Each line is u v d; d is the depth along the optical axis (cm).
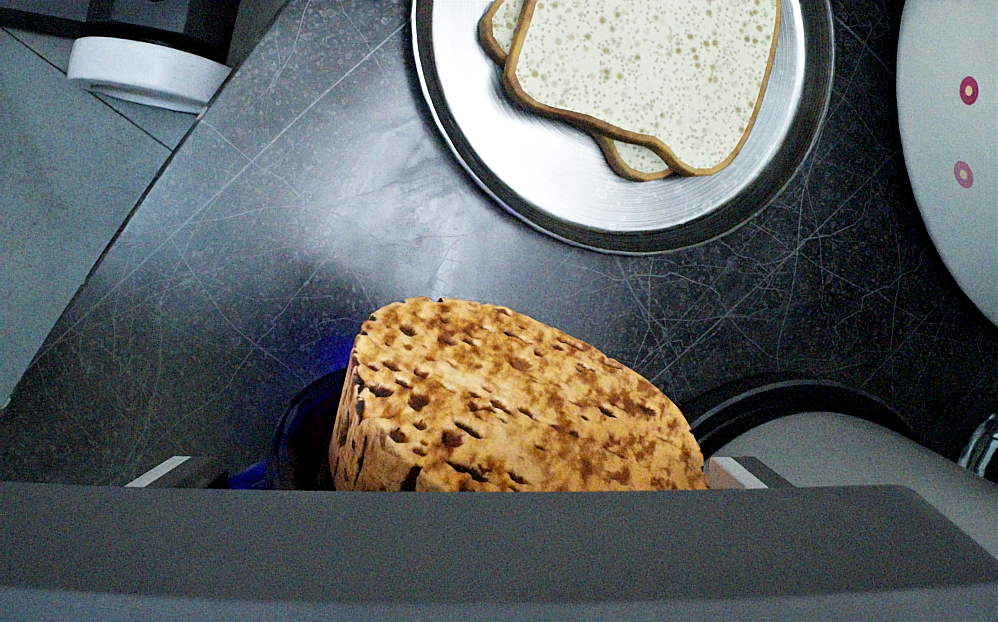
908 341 42.8
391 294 37.0
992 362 44.2
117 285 34.6
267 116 35.2
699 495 8.2
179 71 94.1
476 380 14.3
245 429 36.3
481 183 35.6
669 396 40.2
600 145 37.7
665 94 35.8
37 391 34.3
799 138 39.3
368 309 36.9
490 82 36.8
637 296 39.4
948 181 35.8
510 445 13.2
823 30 38.7
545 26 34.4
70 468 34.9
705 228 38.8
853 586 6.3
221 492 8.2
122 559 6.7
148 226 34.6
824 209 41.0
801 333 41.4
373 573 6.6
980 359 44.0
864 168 41.3
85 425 34.8
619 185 38.5
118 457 35.3
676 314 39.9
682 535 7.3
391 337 14.3
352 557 6.9
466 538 7.3
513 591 6.3
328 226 36.2
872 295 42.1
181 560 6.7
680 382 40.3
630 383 16.5
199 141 34.7
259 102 35.1
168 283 35.0
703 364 40.4
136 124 111.3
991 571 6.4
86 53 93.0
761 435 36.7
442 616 6.1
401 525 7.5
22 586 6.1
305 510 7.8
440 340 14.9
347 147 36.0
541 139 37.5
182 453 35.8
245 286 35.7
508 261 38.0
